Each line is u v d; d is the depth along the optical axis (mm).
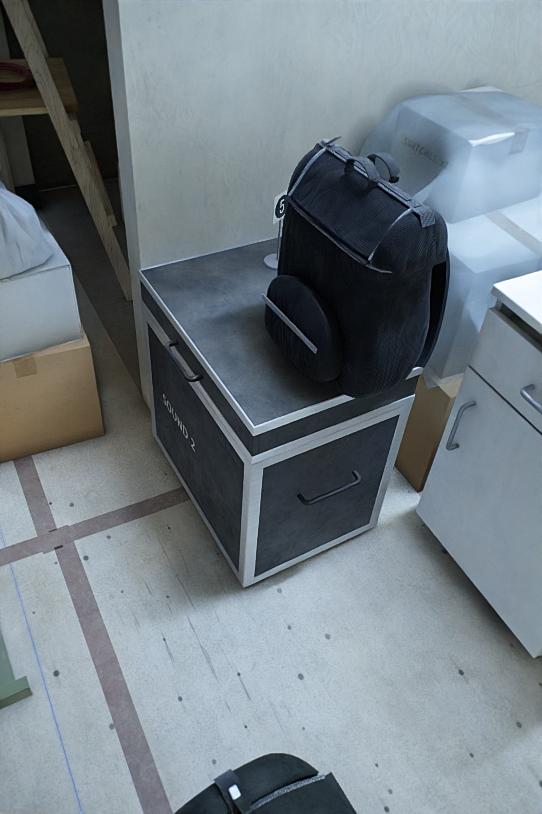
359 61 1501
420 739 1355
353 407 1293
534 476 1263
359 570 1627
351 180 1081
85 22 2519
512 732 1376
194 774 1282
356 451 1408
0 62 2058
